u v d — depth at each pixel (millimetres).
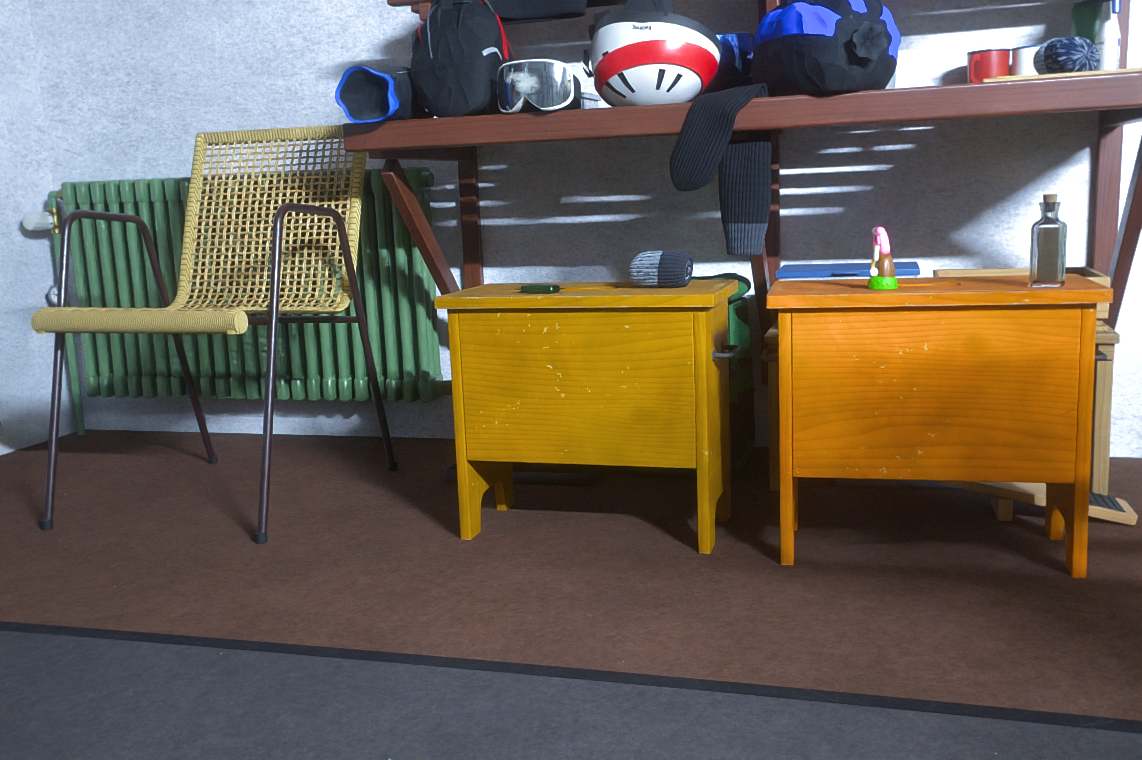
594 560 1900
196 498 2409
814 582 1757
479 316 1957
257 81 2877
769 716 1326
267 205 2528
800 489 2284
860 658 1475
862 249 2527
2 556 2067
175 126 2968
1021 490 2015
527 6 2321
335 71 2812
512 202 2742
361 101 2193
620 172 2652
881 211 2501
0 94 2932
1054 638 1517
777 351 1946
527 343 1940
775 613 1638
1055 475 1718
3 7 2943
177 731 1353
